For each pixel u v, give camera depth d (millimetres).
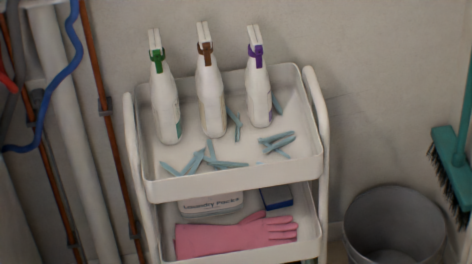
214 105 1850
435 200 2500
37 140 1958
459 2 1985
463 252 2126
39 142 1973
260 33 1792
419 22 2010
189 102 2012
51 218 2290
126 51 1935
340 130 2226
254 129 1939
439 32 2042
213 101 1841
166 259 2046
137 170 1794
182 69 1998
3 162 1937
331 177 2351
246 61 2012
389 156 2329
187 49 1959
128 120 1802
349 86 2121
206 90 1828
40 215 2275
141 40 1920
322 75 2081
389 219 2426
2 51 1877
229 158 1881
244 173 1778
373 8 1959
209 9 1890
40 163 2139
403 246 2475
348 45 2027
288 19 1944
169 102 1827
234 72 1979
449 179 2114
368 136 2259
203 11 1891
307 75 1874
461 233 2293
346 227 2311
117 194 2264
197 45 1793
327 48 2023
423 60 2098
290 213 2124
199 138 1929
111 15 1858
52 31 1778
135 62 1961
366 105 2177
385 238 2474
